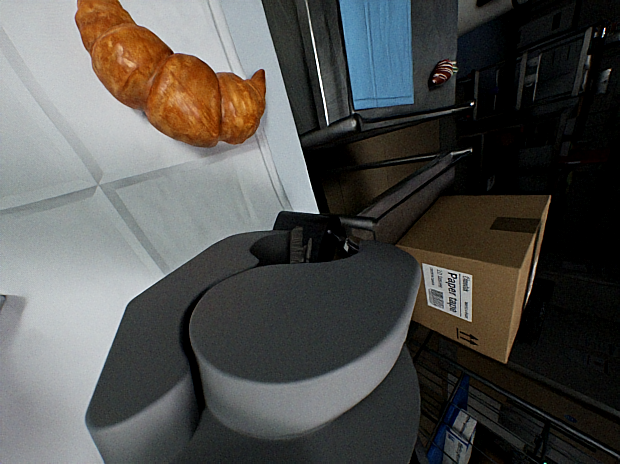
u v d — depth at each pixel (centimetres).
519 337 284.2
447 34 43.2
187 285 5.3
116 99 15.5
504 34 301.0
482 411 376.5
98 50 12.1
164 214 18.5
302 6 23.8
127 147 16.3
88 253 15.9
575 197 380.9
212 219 21.0
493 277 32.6
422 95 41.3
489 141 248.2
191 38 17.6
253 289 5.3
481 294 35.9
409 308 5.0
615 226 362.0
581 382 238.8
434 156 58.5
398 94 36.3
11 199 13.4
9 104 12.7
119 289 17.5
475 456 93.8
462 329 44.0
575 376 244.9
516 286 30.8
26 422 15.5
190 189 19.4
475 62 255.2
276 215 25.5
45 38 13.1
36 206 14.0
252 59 20.9
